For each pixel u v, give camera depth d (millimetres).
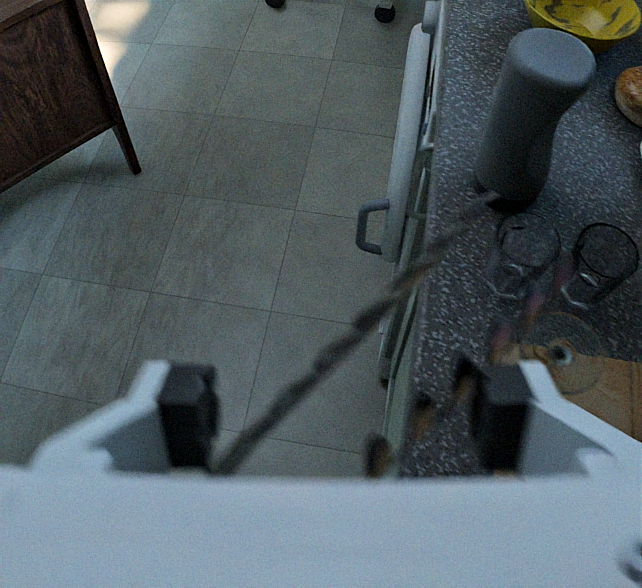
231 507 81
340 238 1585
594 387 428
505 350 151
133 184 1676
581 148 538
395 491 84
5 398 1384
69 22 1221
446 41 609
